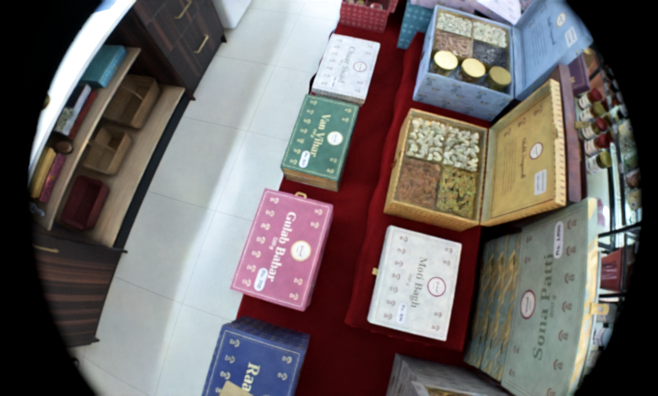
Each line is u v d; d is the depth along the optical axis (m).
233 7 1.955
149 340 1.465
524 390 0.472
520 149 0.619
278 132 1.845
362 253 0.871
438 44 0.838
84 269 1.263
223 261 1.603
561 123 0.501
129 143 1.616
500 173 0.680
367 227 0.925
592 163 1.540
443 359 0.817
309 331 0.840
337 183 0.882
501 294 0.719
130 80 1.696
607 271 1.427
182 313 1.514
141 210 1.685
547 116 0.545
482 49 0.838
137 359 1.431
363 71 1.044
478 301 0.830
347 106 0.941
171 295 1.542
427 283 0.696
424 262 0.711
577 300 0.404
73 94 1.242
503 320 0.675
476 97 0.820
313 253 0.731
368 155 1.010
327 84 1.025
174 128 1.831
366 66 1.051
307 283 0.709
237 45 2.067
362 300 0.740
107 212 1.518
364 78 1.034
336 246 0.915
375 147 1.019
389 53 1.148
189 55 1.677
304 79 1.970
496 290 0.749
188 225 1.661
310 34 2.099
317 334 0.838
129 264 1.587
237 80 1.968
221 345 0.650
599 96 1.593
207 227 1.659
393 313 0.676
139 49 1.429
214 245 1.629
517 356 0.541
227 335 0.657
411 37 1.089
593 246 0.408
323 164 0.879
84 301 1.284
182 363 1.436
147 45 1.396
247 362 0.640
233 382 0.625
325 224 0.753
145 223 1.661
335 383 0.797
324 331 0.841
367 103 1.073
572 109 0.548
